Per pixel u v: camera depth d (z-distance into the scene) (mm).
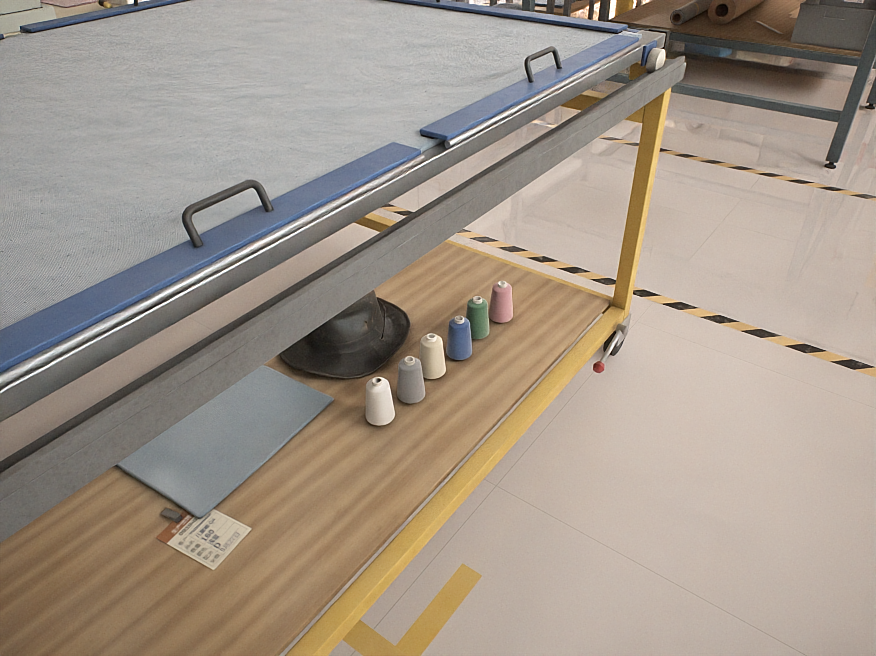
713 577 1367
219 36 1555
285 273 2336
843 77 4040
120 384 1876
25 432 1730
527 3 3445
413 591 1352
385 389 1419
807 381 1843
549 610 1315
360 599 1156
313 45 1474
